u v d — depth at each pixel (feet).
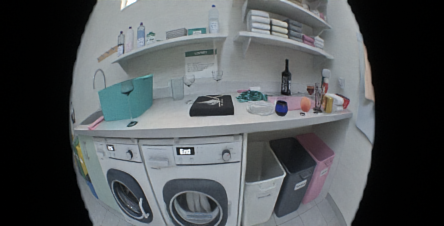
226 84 3.818
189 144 2.067
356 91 1.959
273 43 3.278
